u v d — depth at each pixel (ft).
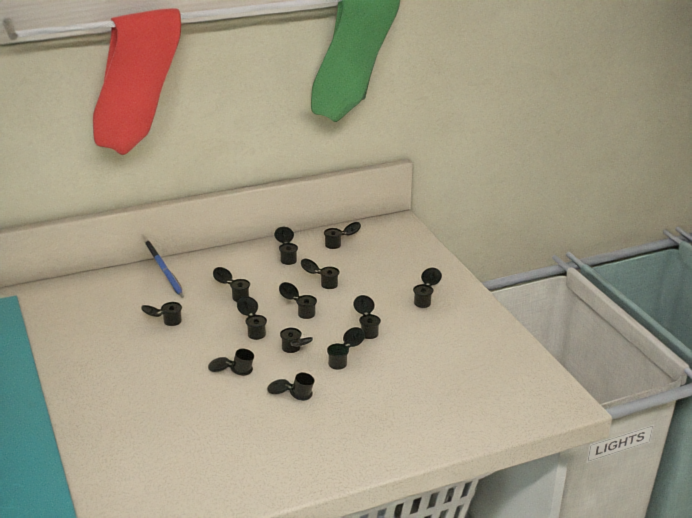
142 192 5.462
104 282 5.403
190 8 5.022
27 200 5.230
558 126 6.359
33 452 4.259
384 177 5.949
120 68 4.808
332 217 5.943
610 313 6.144
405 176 6.005
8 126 5.007
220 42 5.225
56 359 4.829
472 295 5.359
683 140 6.837
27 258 5.314
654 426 5.726
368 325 4.965
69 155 5.201
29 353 4.837
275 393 4.614
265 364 4.824
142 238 5.521
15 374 4.700
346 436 4.403
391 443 4.370
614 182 6.776
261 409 4.545
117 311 5.176
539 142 6.362
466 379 4.754
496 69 5.970
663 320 7.087
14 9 4.700
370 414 4.529
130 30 4.744
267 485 4.142
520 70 6.040
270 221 5.789
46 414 4.466
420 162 6.080
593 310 6.340
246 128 5.520
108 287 5.363
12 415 4.456
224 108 5.412
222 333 5.030
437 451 4.332
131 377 4.723
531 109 6.212
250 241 5.791
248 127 5.522
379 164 5.951
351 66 5.260
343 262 5.616
